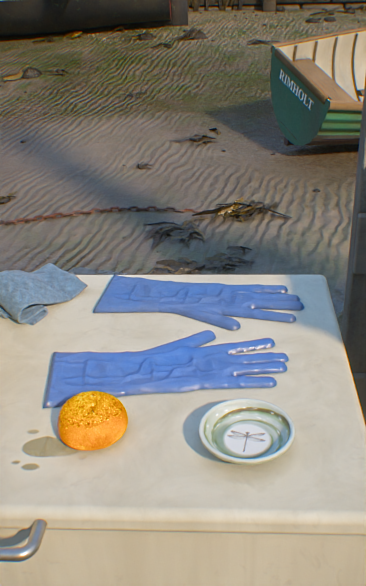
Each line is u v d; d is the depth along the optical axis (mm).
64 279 966
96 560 641
